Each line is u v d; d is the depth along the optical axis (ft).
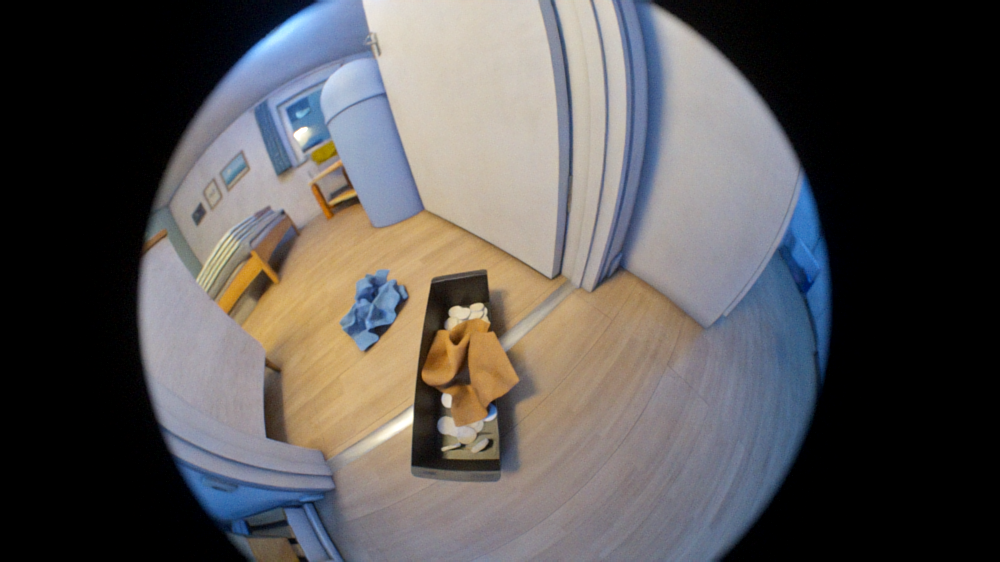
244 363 0.974
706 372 0.903
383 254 2.640
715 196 0.573
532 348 1.426
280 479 0.435
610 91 0.454
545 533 0.602
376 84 1.345
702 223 0.790
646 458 0.740
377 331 1.760
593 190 0.993
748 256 0.494
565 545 0.505
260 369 1.200
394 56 0.843
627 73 0.305
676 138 0.572
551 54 0.393
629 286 1.605
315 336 1.872
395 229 3.109
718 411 0.661
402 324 1.763
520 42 0.390
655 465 0.681
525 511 0.734
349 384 1.435
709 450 0.519
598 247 1.285
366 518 0.689
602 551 0.385
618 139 0.653
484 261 2.118
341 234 3.799
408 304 1.909
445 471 0.729
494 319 1.640
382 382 1.421
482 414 1.136
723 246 0.694
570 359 1.317
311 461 0.829
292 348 1.820
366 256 2.733
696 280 1.061
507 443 1.044
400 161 2.528
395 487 0.888
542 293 1.726
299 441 1.059
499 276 1.939
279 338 2.000
